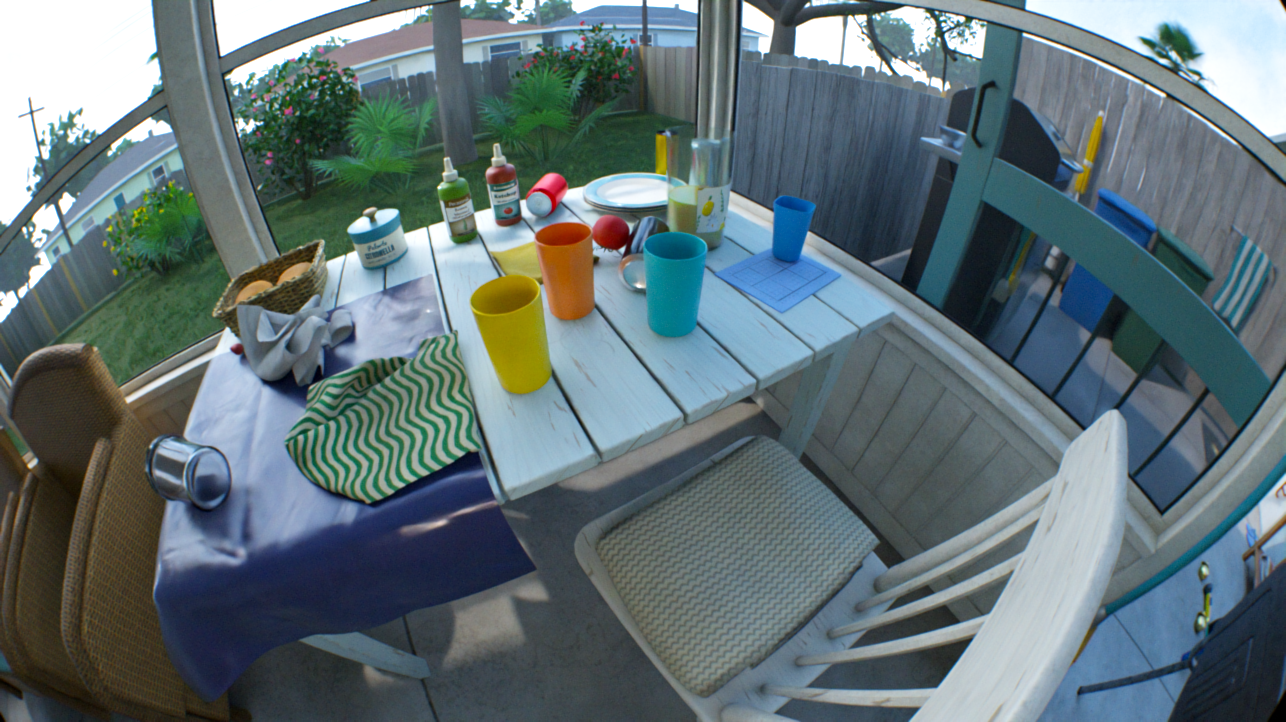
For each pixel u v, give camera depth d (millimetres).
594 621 874
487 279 646
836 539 516
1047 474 517
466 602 892
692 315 509
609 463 1236
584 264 507
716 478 616
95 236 2530
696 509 582
